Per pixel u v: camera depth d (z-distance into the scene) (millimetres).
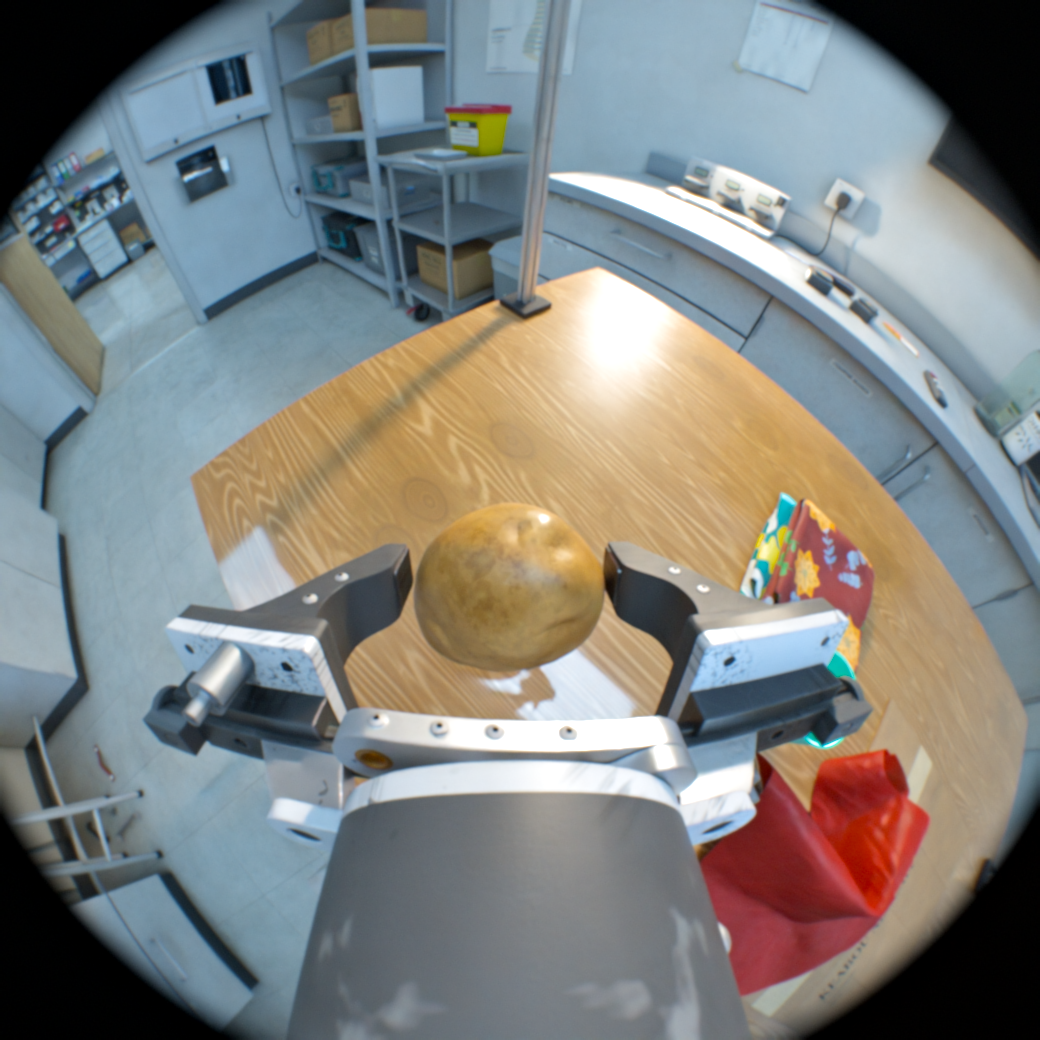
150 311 1942
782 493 369
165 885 465
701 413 432
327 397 400
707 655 61
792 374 602
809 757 243
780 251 599
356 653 274
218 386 1485
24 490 867
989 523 359
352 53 617
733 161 649
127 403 1425
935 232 368
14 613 503
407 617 292
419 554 319
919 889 132
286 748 55
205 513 317
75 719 674
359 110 965
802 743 182
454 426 388
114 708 752
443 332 468
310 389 1482
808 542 323
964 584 450
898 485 522
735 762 53
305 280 1993
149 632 916
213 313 1787
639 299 558
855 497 397
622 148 833
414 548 321
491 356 447
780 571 307
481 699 267
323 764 53
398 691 264
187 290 1520
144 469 1227
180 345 1670
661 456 391
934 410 380
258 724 56
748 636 61
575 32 538
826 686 59
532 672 279
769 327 578
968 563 428
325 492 340
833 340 488
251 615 65
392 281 1653
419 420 389
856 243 566
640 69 565
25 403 922
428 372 427
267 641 58
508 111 855
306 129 1217
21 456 890
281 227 1725
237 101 833
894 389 427
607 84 663
